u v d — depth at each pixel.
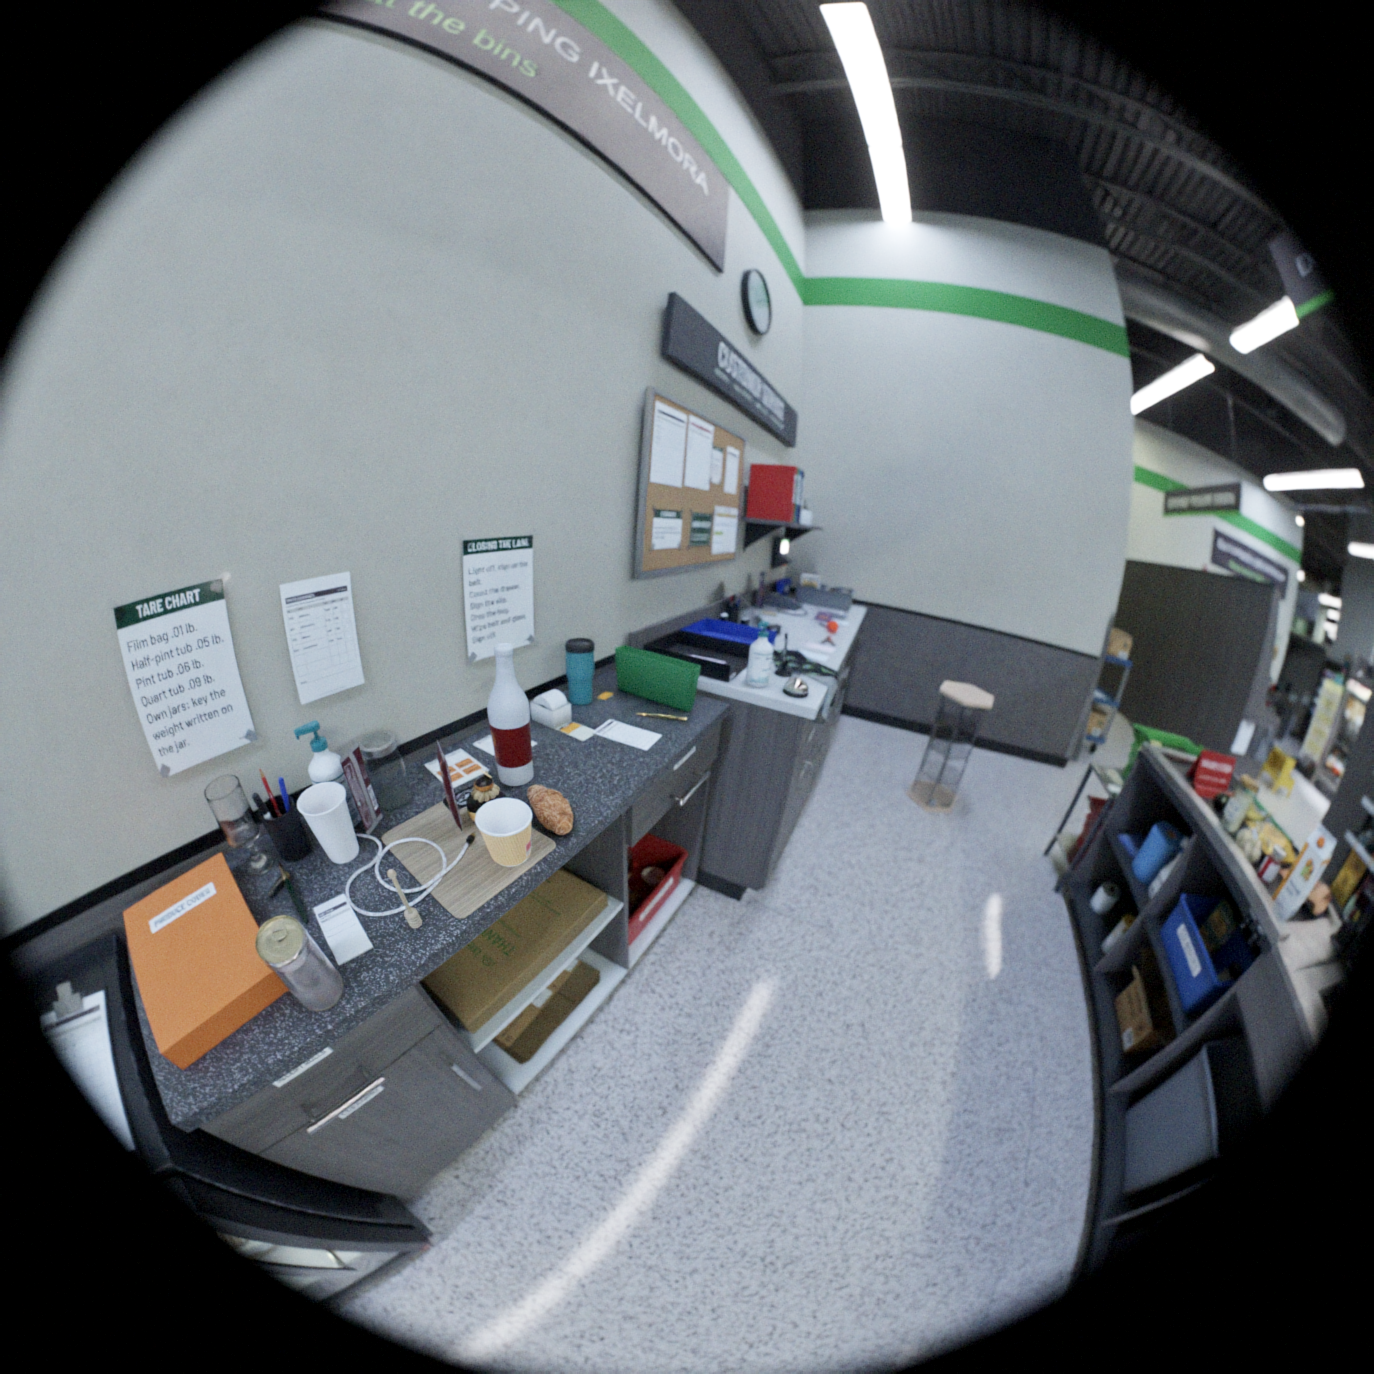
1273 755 1.390
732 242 1.416
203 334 0.204
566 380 0.935
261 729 0.479
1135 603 3.400
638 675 1.210
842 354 2.534
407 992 0.375
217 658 0.390
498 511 0.882
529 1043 0.776
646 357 1.182
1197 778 0.728
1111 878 1.141
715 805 1.457
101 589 0.178
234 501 0.371
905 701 3.013
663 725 1.081
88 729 0.160
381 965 0.353
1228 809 0.483
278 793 0.510
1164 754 0.931
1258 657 1.152
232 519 0.376
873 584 2.932
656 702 1.209
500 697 0.718
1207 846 0.491
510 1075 0.680
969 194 1.455
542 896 0.906
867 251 2.116
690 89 0.702
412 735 0.792
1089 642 2.171
